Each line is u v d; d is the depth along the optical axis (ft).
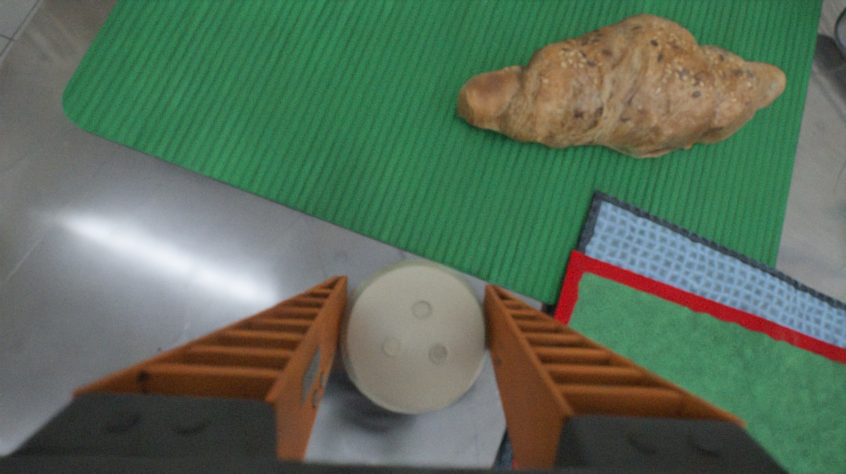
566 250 0.675
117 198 0.623
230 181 0.634
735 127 0.656
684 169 0.725
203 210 0.634
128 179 0.630
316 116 0.667
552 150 0.703
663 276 0.668
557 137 0.633
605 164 0.710
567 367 0.296
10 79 0.636
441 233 0.657
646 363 0.640
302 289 0.630
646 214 0.689
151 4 0.669
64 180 0.619
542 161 0.698
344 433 0.601
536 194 0.686
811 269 0.732
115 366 0.583
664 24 0.595
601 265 0.653
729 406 0.645
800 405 0.661
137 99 0.640
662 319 0.648
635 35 0.589
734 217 0.719
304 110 0.667
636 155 0.676
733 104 0.624
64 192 0.616
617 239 0.671
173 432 0.201
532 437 0.287
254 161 0.644
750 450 0.220
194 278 0.615
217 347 0.286
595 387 0.271
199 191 0.638
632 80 0.580
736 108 0.625
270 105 0.662
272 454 0.227
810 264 0.733
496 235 0.666
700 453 0.215
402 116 0.684
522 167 0.692
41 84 0.640
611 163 0.711
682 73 0.578
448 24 0.723
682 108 0.589
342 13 0.704
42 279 0.592
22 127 0.626
